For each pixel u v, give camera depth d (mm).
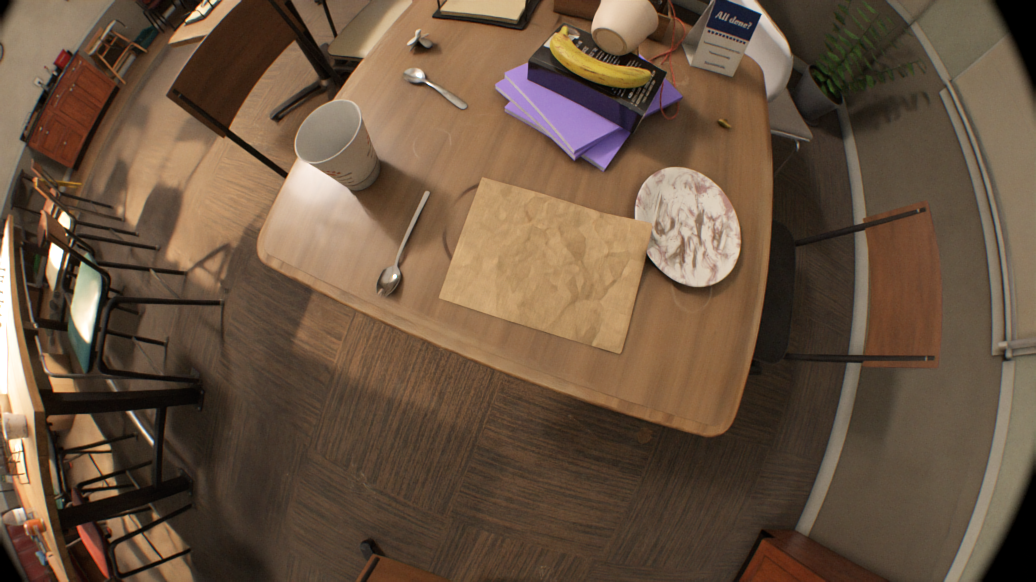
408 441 1065
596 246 405
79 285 537
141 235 1285
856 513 608
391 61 480
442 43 484
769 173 425
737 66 439
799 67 1352
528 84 426
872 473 633
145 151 1432
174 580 833
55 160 1263
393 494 1024
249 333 1151
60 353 1144
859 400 878
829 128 1296
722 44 408
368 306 401
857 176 1155
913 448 477
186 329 1161
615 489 1009
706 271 386
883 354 378
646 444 1038
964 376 333
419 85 465
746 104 452
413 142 443
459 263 405
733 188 419
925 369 546
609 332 384
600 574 933
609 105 384
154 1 1420
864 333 967
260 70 588
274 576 920
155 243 1265
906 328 336
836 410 997
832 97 1080
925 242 308
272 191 1273
